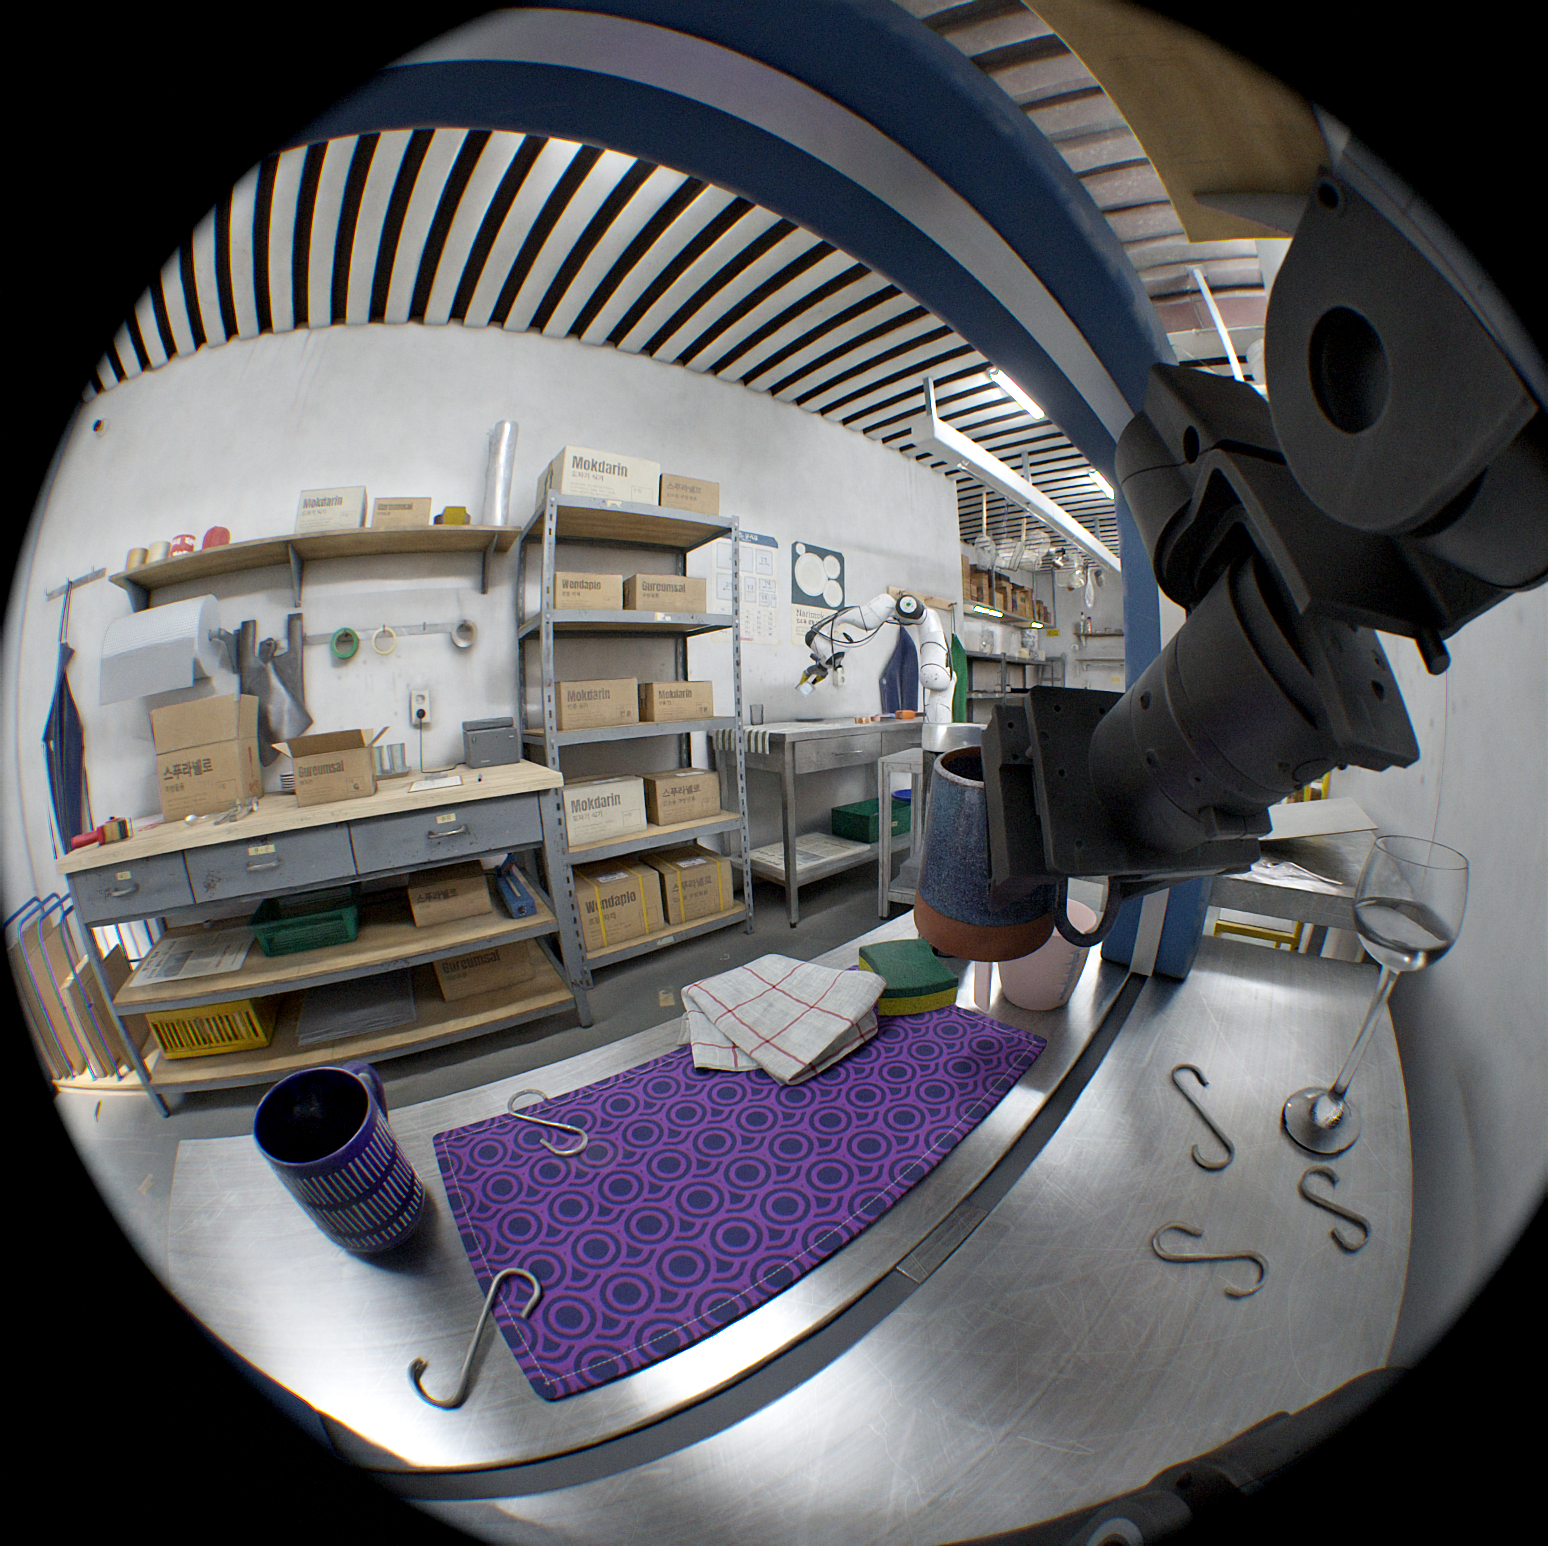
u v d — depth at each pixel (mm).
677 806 1989
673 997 1663
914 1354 125
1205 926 1880
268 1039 764
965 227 117
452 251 798
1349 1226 93
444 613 1564
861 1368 119
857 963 507
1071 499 3842
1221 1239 138
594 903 1729
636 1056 352
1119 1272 145
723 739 2349
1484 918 161
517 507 1686
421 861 1076
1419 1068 198
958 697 3815
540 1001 1355
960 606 3907
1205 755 115
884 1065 343
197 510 660
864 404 2557
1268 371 53
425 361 1209
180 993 486
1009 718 201
